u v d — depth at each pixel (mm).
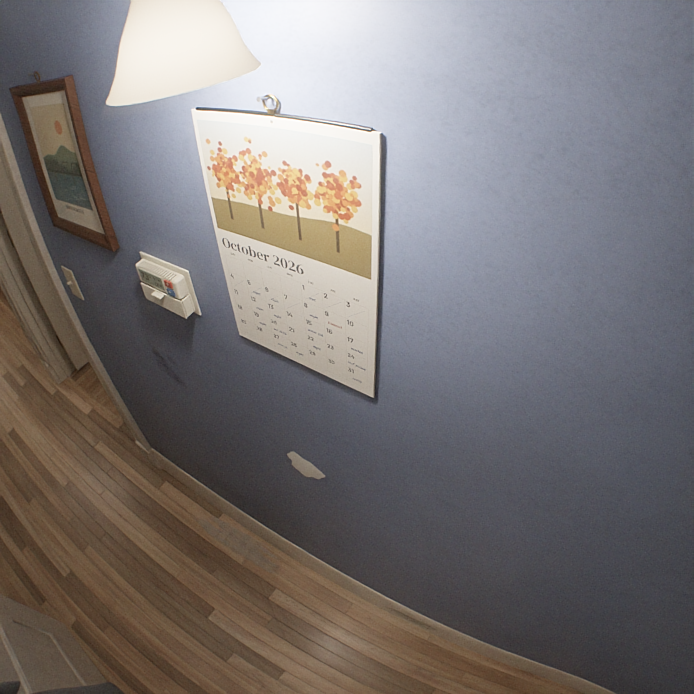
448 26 318
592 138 318
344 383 773
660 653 808
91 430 2344
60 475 2145
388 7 330
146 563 1849
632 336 420
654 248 345
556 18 259
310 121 469
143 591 1754
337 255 588
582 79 285
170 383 1290
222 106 522
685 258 327
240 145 547
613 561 681
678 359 394
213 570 1839
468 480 769
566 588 837
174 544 1918
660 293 368
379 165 464
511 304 493
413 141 428
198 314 916
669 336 388
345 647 1602
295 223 590
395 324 622
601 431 526
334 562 1609
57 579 1745
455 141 403
